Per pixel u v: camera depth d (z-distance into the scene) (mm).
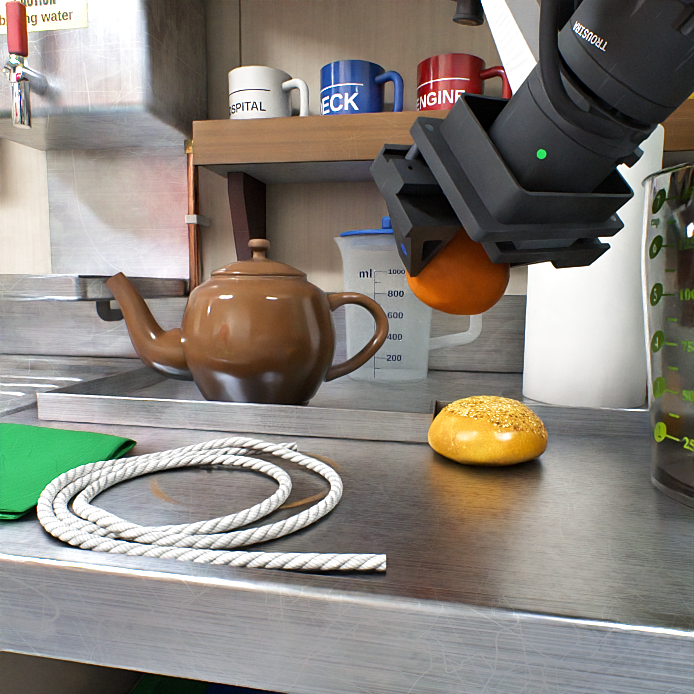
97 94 634
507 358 720
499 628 168
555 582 208
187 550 217
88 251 823
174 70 681
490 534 248
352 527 254
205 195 796
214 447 351
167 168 787
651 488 308
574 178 244
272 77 670
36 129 707
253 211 732
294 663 182
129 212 805
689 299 266
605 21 206
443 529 253
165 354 475
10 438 345
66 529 234
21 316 844
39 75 632
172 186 788
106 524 231
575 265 313
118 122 673
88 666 382
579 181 246
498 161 239
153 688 373
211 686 403
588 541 242
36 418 451
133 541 236
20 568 198
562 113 213
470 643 171
